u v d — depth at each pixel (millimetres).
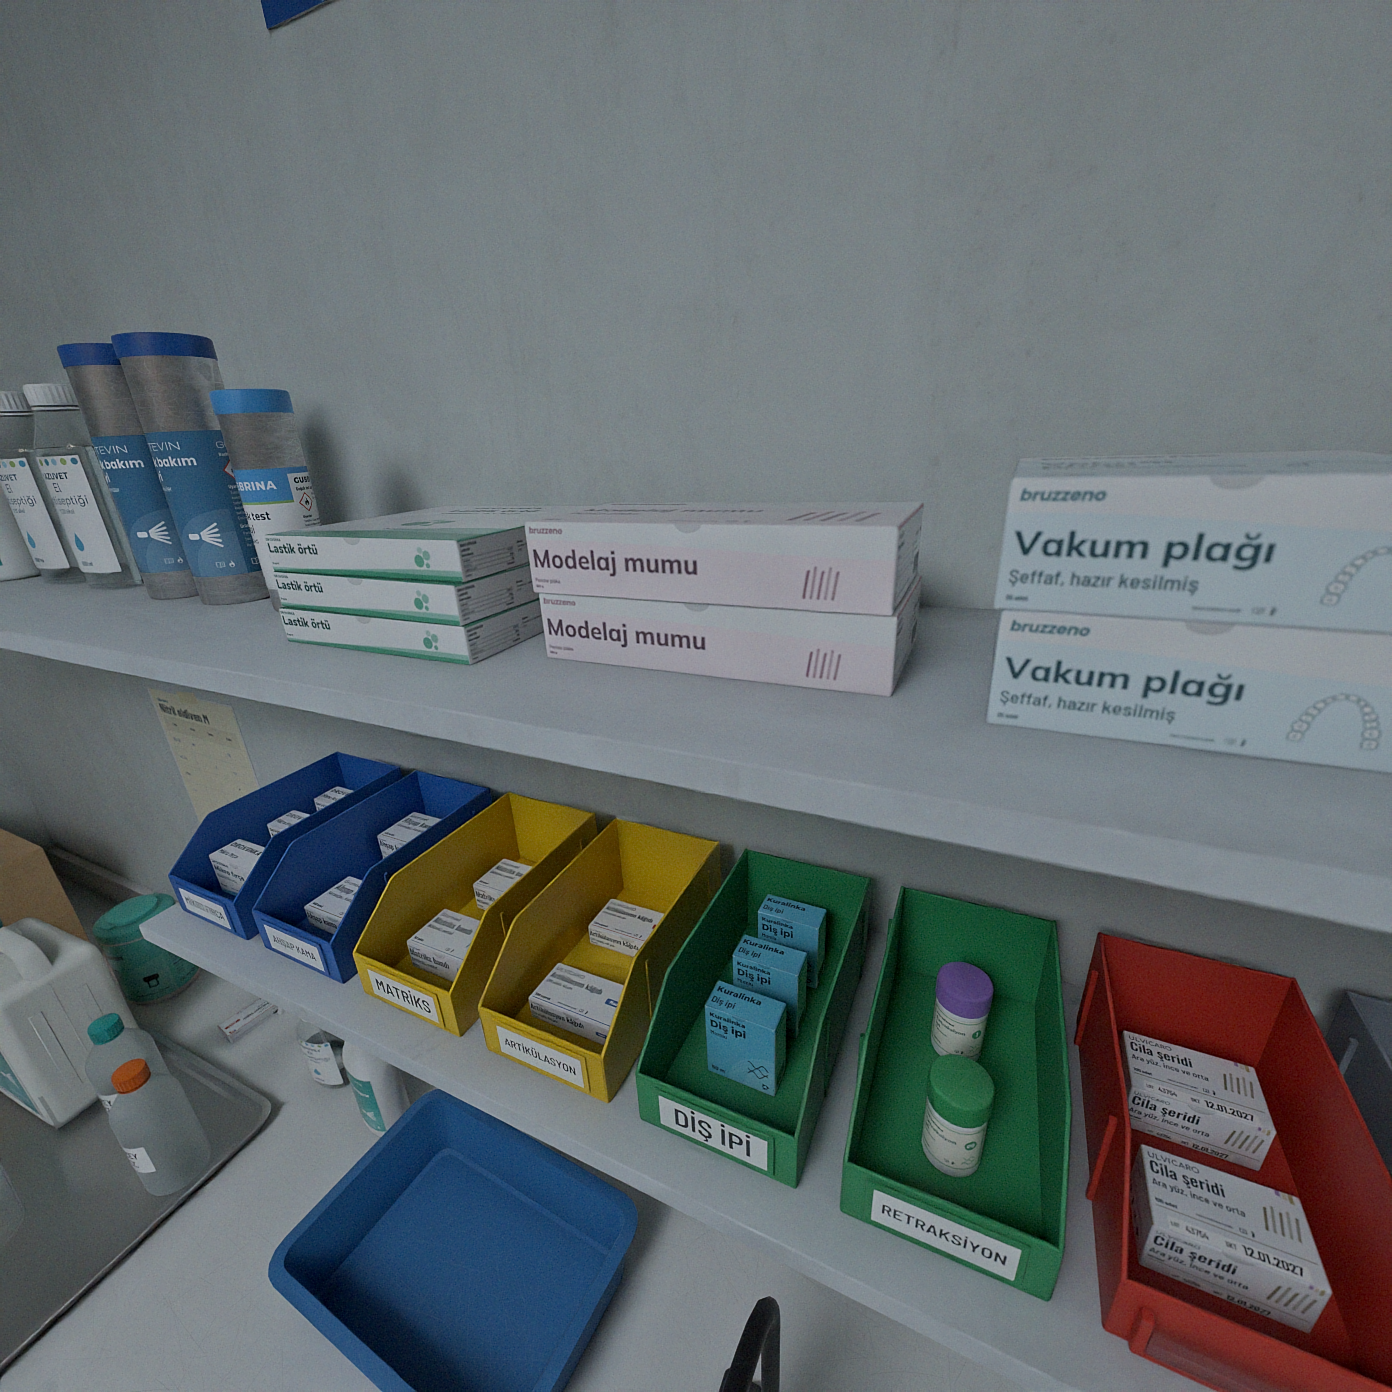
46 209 717
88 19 597
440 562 371
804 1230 368
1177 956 435
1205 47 314
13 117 687
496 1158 823
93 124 642
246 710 917
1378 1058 362
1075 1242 357
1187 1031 450
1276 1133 402
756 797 259
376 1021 516
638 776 282
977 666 343
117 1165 877
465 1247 768
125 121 622
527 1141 793
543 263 495
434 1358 676
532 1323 699
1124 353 367
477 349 546
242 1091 946
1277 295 333
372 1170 782
